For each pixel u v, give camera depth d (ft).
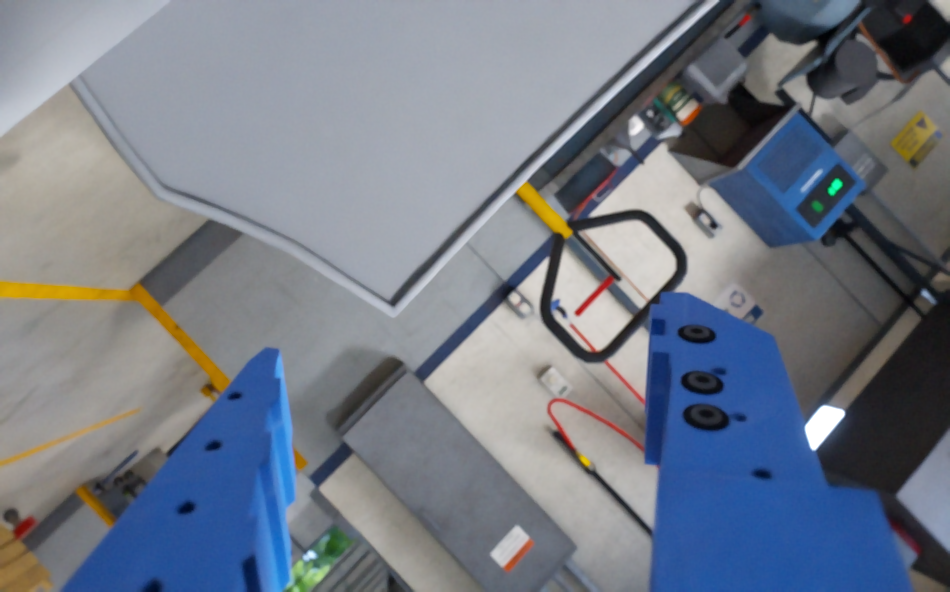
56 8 0.399
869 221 11.439
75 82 1.430
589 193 9.381
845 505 0.195
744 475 0.250
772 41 11.856
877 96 11.977
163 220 8.937
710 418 0.278
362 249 1.569
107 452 20.519
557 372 10.613
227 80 1.539
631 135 10.751
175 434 31.589
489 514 9.950
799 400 11.136
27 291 7.480
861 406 10.847
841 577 0.175
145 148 1.468
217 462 0.272
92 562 0.229
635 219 5.591
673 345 0.335
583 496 10.528
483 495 9.971
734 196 10.939
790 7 10.266
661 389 0.336
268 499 0.277
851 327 11.399
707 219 11.151
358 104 1.610
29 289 7.479
